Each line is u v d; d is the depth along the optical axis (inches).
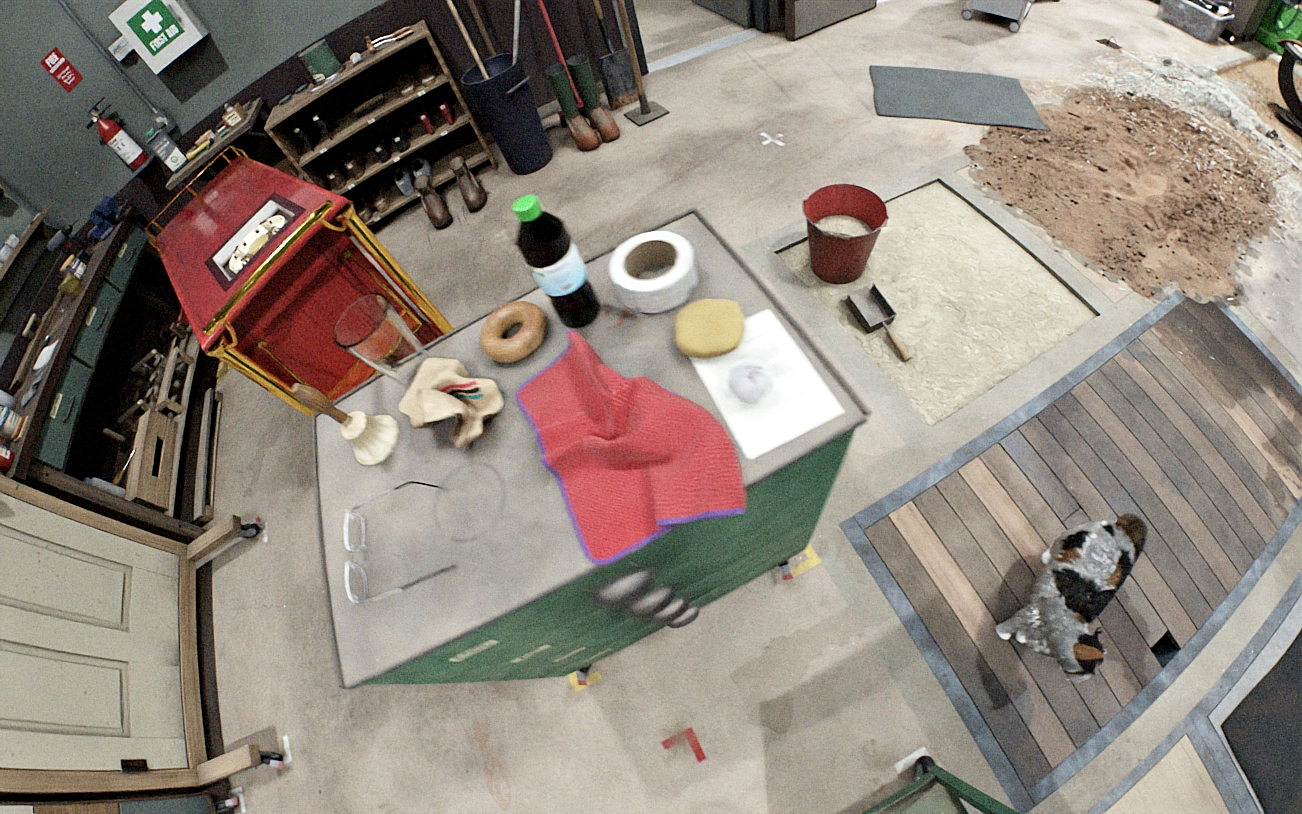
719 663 46.69
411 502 23.09
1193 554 40.07
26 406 42.45
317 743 48.56
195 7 53.14
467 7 78.48
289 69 70.76
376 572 21.61
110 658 39.34
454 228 90.35
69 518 41.39
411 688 50.45
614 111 100.58
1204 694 33.48
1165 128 70.33
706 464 19.66
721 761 42.21
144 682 42.36
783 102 90.92
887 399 56.58
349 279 48.65
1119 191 65.07
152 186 70.24
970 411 53.75
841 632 45.83
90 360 52.74
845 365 59.81
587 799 42.34
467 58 86.70
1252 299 51.39
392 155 86.46
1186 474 44.05
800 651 45.77
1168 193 62.39
